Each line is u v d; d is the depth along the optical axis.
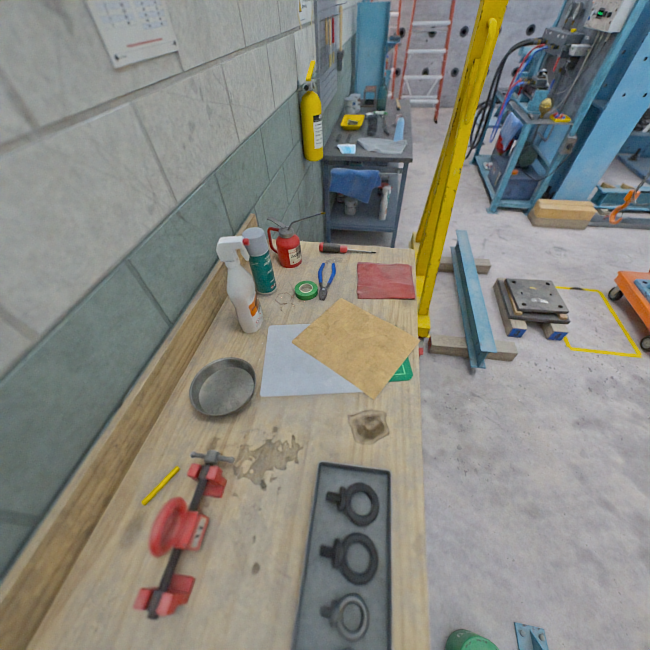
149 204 0.586
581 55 2.239
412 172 3.604
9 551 0.407
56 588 0.460
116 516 0.531
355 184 2.093
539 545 1.196
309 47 1.532
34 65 0.374
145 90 0.550
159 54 0.564
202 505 0.539
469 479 1.362
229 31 0.795
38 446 0.430
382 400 0.665
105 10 0.452
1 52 0.342
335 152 2.081
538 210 2.648
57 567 0.458
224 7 0.760
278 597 0.454
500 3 0.994
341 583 0.460
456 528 1.241
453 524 1.251
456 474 1.378
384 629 0.425
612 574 1.132
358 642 0.418
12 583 0.398
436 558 1.179
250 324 0.778
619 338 1.866
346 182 2.093
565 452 1.428
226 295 0.900
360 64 3.077
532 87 2.514
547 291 1.923
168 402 0.677
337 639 0.420
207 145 0.754
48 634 0.435
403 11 4.615
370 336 0.781
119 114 0.499
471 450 1.446
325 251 1.032
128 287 0.558
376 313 0.842
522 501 1.299
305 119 1.478
